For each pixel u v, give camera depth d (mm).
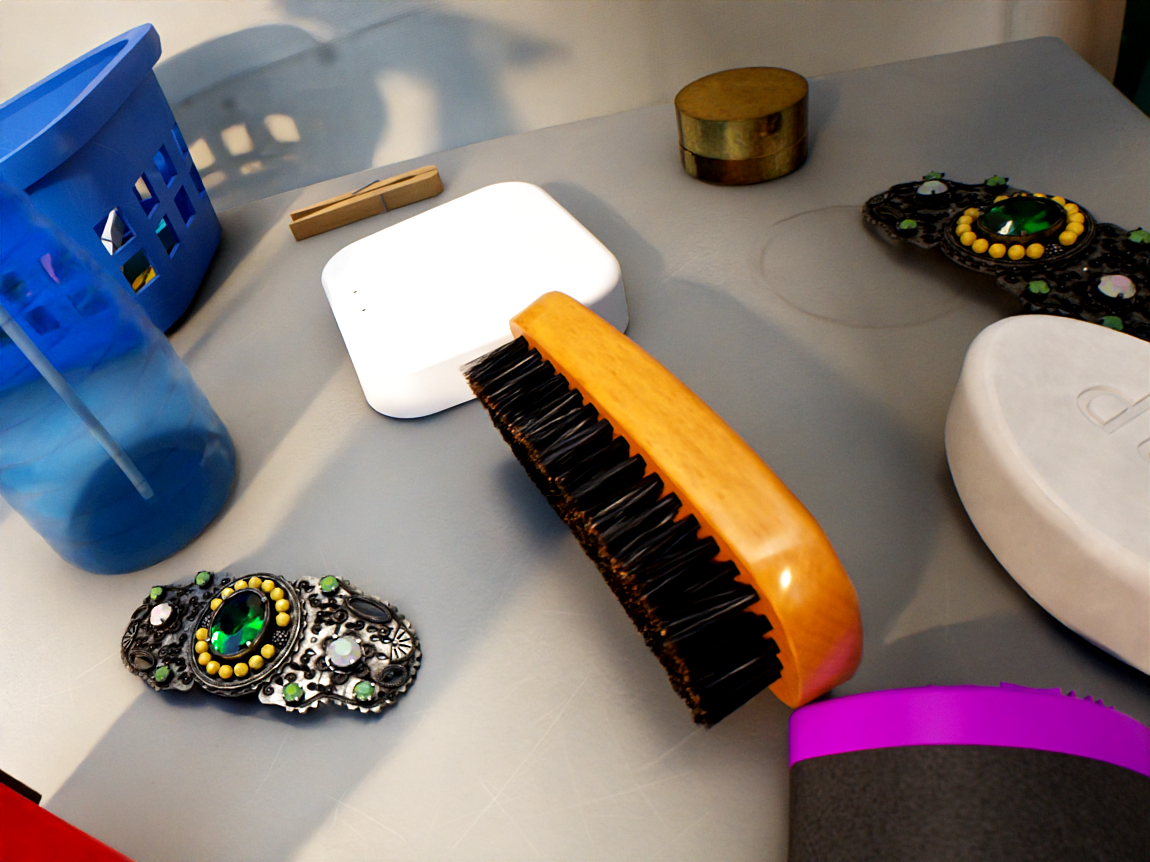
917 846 67
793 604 82
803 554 81
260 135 391
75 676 233
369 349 205
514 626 154
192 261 319
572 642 142
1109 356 68
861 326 126
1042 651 76
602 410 121
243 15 331
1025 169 108
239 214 360
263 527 221
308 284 284
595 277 165
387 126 346
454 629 163
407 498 194
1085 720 58
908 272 122
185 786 185
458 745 147
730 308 155
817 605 80
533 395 137
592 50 258
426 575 176
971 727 68
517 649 150
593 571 147
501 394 145
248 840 165
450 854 135
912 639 94
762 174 163
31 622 262
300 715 177
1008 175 111
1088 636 69
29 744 227
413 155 348
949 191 116
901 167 134
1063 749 58
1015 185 109
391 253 226
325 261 286
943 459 102
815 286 140
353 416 225
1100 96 98
